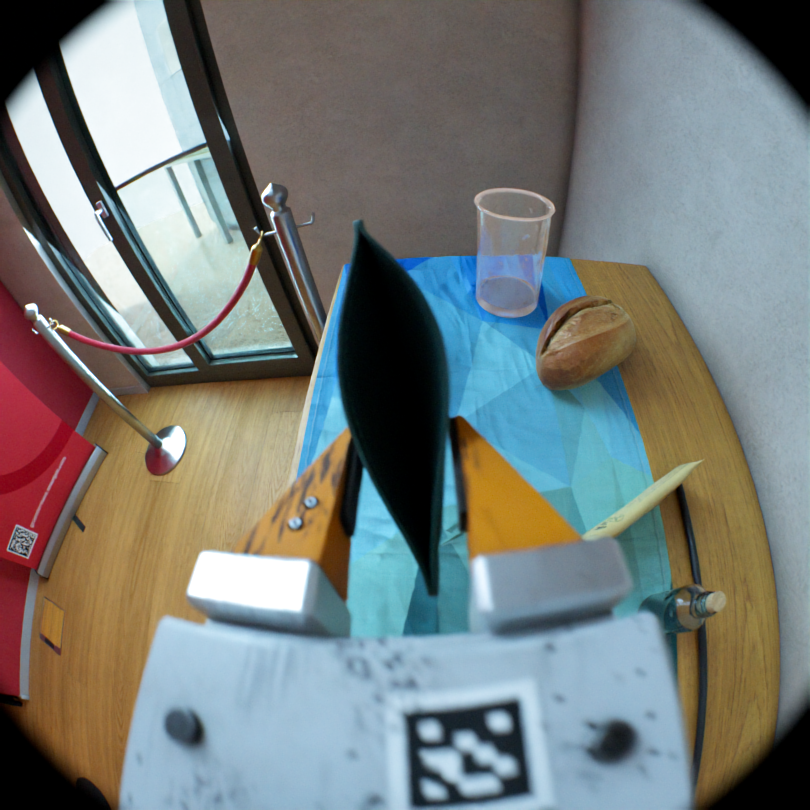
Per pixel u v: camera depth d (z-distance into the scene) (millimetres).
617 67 370
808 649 117
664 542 269
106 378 1650
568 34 437
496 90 610
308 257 1075
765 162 173
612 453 331
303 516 70
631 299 462
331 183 859
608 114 481
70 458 1297
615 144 501
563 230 922
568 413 365
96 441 1602
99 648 922
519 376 400
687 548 260
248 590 51
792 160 132
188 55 469
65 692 739
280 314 1300
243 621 52
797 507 197
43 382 1329
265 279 1158
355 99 651
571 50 474
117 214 866
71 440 1291
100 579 1122
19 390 920
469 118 686
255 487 1350
